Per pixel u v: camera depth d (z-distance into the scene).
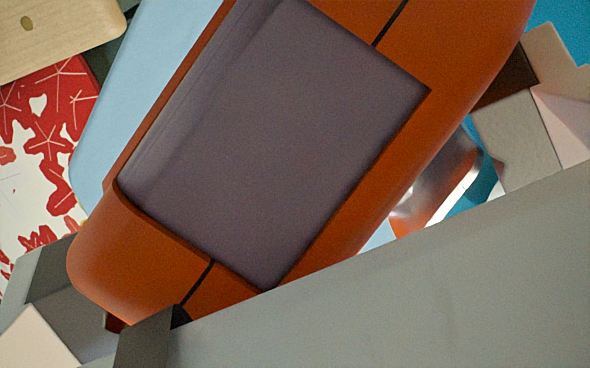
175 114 0.117
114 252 0.121
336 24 0.112
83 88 1.085
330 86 0.114
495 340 0.079
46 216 1.145
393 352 0.084
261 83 0.114
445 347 0.081
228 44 0.114
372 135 0.115
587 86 0.117
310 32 0.112
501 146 0.128
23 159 1.123
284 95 0.114
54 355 0.143
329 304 0.093
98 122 0.624
